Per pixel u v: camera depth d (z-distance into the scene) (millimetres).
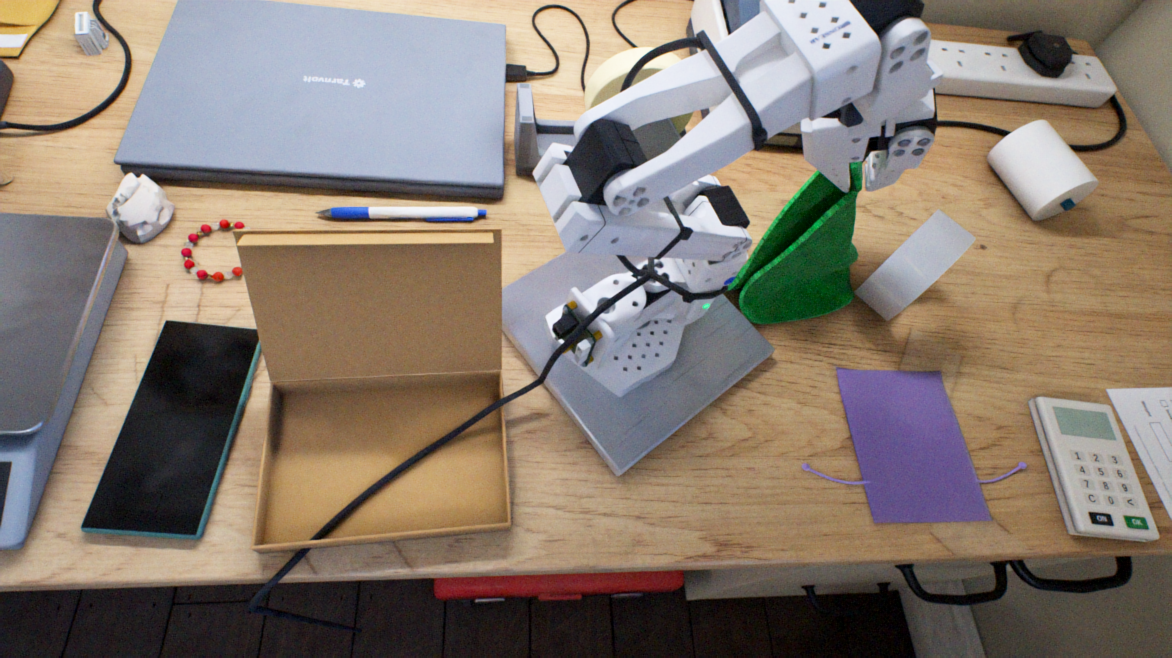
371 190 525
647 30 683
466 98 566
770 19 277
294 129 521
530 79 620
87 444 402
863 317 541
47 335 392
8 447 367
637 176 279
